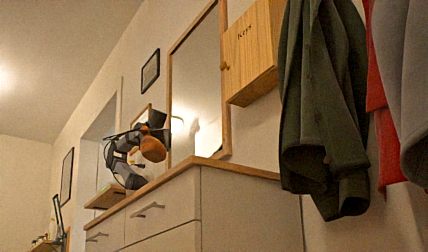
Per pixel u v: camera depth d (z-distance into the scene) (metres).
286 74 1.056
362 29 1.043
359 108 1.036
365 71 1.024
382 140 0.820
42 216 4.582
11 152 4.604
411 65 0.607
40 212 4.583
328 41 1.059
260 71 1.312
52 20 2.859
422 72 0.584
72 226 3.448
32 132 4.547
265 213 1.113
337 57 1.017
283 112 1.061
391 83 0.680
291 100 1.035
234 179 1.094
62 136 4.416
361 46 1.036
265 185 1.138
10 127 4.439
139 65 2.580
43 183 4.679
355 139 0.927
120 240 1.438
